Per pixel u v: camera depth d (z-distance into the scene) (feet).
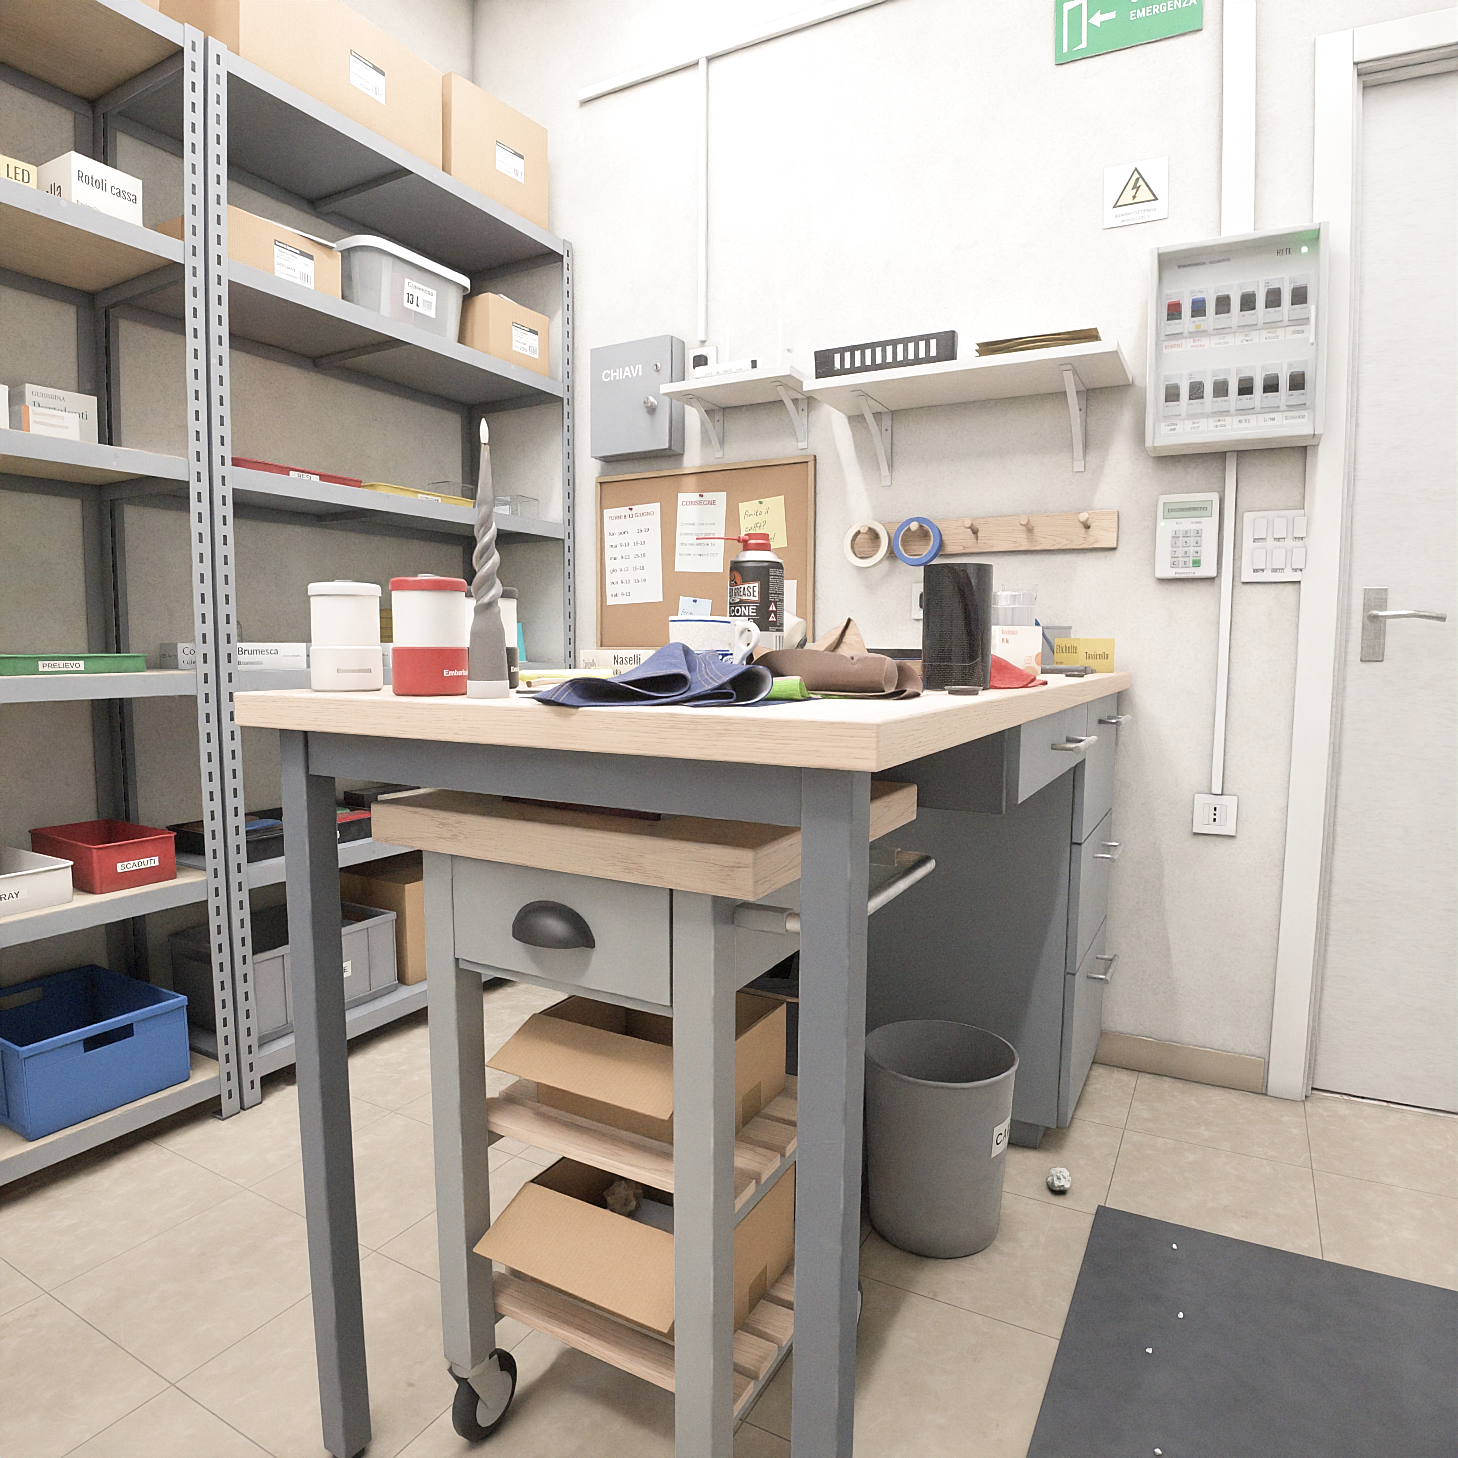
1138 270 6.398
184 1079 5.827
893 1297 4.400
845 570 7.644
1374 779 6.123
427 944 3.310
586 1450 3.509
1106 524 6.587
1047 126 6.599
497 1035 7.434
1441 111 5.611
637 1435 3.585
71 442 4.997
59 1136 5.112
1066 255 6.619
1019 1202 5.175
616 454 8.329
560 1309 3.483
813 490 7.663
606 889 2.894
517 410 9.169
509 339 8.151
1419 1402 3.638
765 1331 3.384
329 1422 3.394
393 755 2.923
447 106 7.496
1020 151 6.705
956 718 2.559
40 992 6.146
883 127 7.181
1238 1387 3.770
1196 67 6.100
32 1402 3.619
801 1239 2.326
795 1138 3.345
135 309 6.439
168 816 6.894
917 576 7.355
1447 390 5.745
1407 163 5.729
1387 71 5.652
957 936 5.811
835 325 7.511
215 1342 4.019
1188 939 6.598
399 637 2.875
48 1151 5.046
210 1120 5.987
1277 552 6.083
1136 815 6.707
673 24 7.995
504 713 2.532
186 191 5.444
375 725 2.786
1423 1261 4.555
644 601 8.576
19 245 5.368
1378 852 6.143
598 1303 3.073
